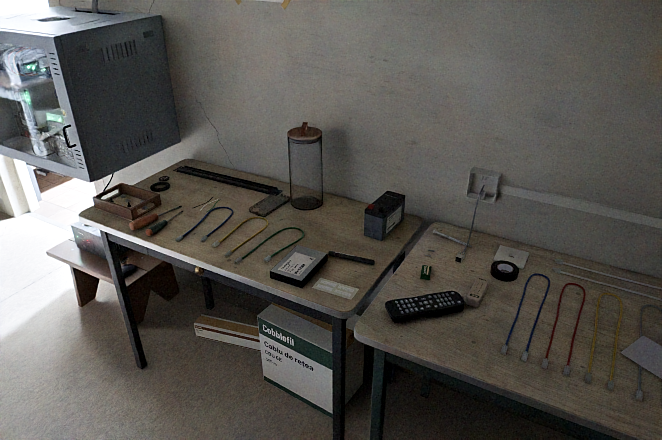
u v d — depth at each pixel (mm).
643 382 1078
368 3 1469
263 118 1850
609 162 1341
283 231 1618
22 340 2240
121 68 1775
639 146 1288
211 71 1871
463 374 1108
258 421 1877
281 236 1592
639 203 1349
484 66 1389
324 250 1524
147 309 2424
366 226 1573
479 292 1310
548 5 1248
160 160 2241
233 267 1450
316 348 1752
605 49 1229
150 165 2291
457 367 1121
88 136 1727
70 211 3254
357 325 1240
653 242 1375
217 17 1750
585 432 1081
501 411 1909
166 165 2236
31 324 2330
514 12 1292
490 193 1545
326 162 1800
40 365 2112
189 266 1607
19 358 2145
